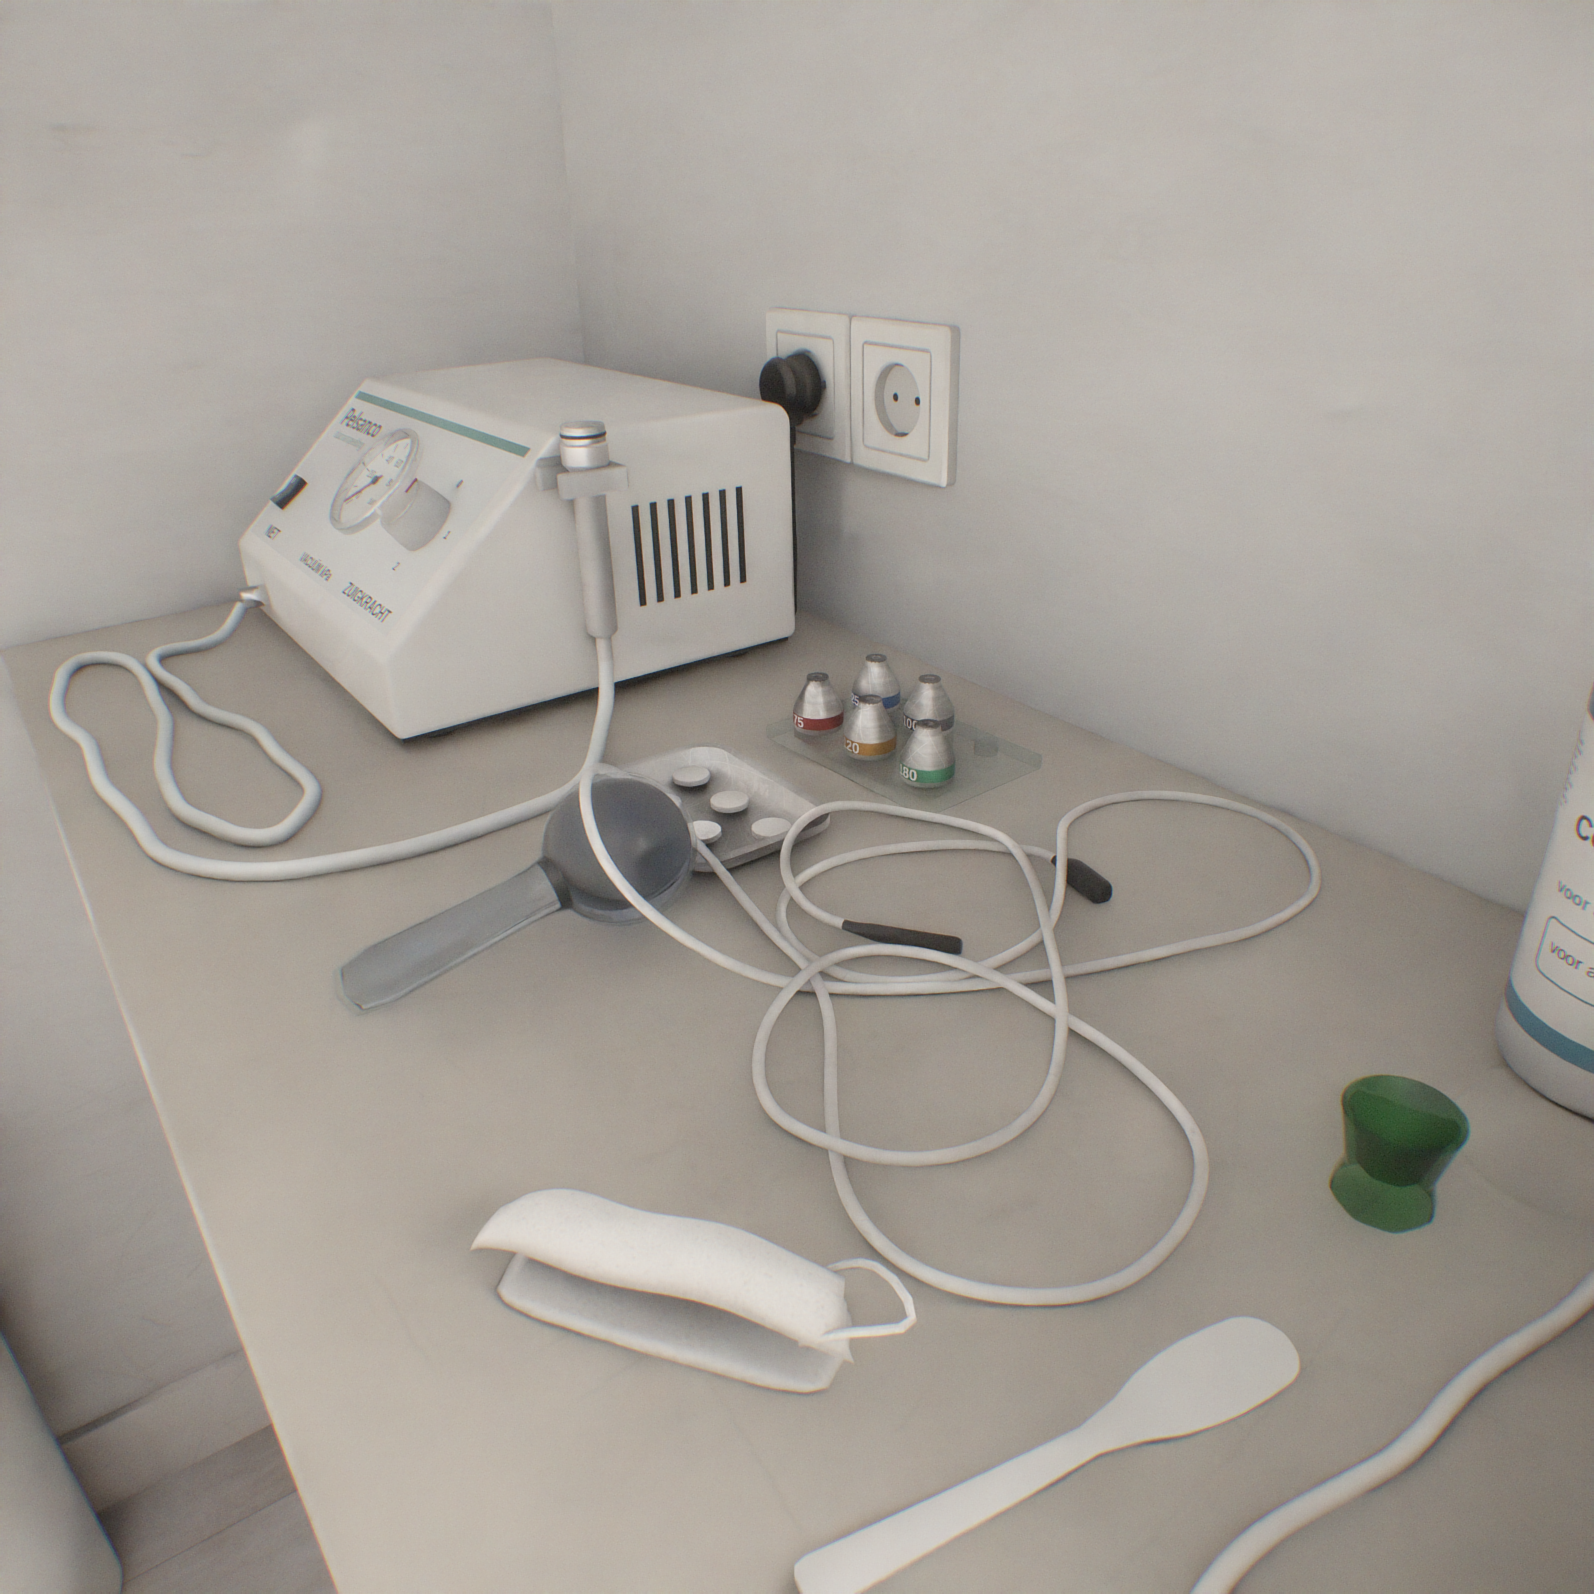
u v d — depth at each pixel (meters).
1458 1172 0.347
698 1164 0.358
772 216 0.724
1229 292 0.496
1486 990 0.424
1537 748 0.447
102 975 0.916
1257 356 0.494
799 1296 0.283
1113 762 0.597
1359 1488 0.258
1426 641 0.471
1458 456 0.440
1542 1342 0.290
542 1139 0.368
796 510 0.793
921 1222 0.336
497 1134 0.370
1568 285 0.393
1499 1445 0.270
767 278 0.746
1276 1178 0.347
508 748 0.626
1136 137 0.509
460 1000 0.432
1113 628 0.601
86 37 0.706
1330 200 0.450
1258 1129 0.365
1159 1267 0.319
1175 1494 0.263
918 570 0.710
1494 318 0.415
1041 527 0.621
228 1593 1.004
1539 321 0.404
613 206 0.868
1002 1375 0.291
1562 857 0.353
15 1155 0.923
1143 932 0.462
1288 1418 0.278
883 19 0.605
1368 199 0.438
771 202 0.721
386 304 0.867
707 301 0.806
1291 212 0.464
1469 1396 0.277
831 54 0.643
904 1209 0.340
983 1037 0.408
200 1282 1.062
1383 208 0.435
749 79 0.704
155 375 0.795
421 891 0.500
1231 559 0.533
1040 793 0.568
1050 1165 0.354
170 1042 0.413
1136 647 0.593
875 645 0.753
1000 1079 0.389
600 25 0.814
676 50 0.753
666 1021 0.419
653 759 0.582
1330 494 0.486
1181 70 0.483
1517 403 0.417
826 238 0.690
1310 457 0.488
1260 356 0.493
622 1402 0.287
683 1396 0.288
